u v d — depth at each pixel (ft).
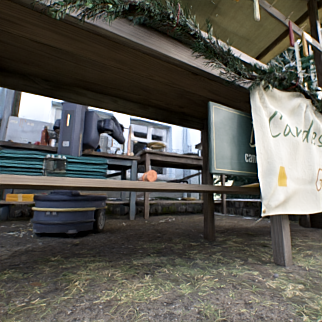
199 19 6.969
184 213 10.311
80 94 3.157
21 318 1.389
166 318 1.406
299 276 2.184
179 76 2.828
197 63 2.249
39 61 2.542
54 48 2.315
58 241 3.729
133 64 2.581
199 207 11.910
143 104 3.701
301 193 2.586
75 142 4.542
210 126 2.115
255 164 2.390
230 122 2.276
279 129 2.468
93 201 4.425
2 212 6.769
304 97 2.851
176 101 3.571
